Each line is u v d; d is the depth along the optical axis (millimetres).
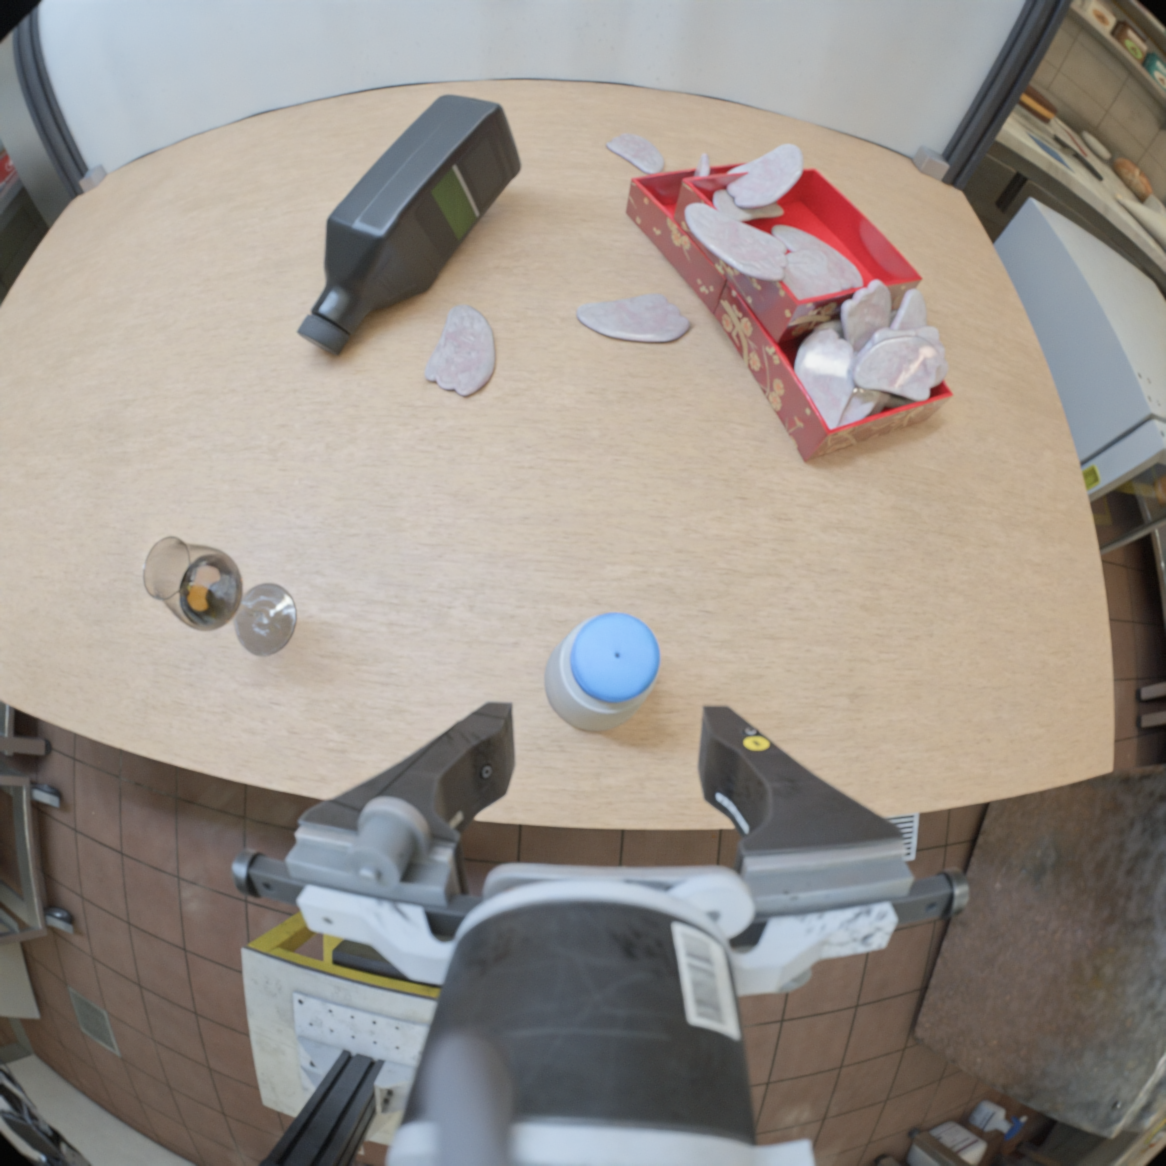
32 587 328
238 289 413
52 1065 574
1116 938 494
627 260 441
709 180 362
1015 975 708
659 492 386
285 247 429
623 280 434
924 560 390
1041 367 470
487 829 1059
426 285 407
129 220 448
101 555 343
